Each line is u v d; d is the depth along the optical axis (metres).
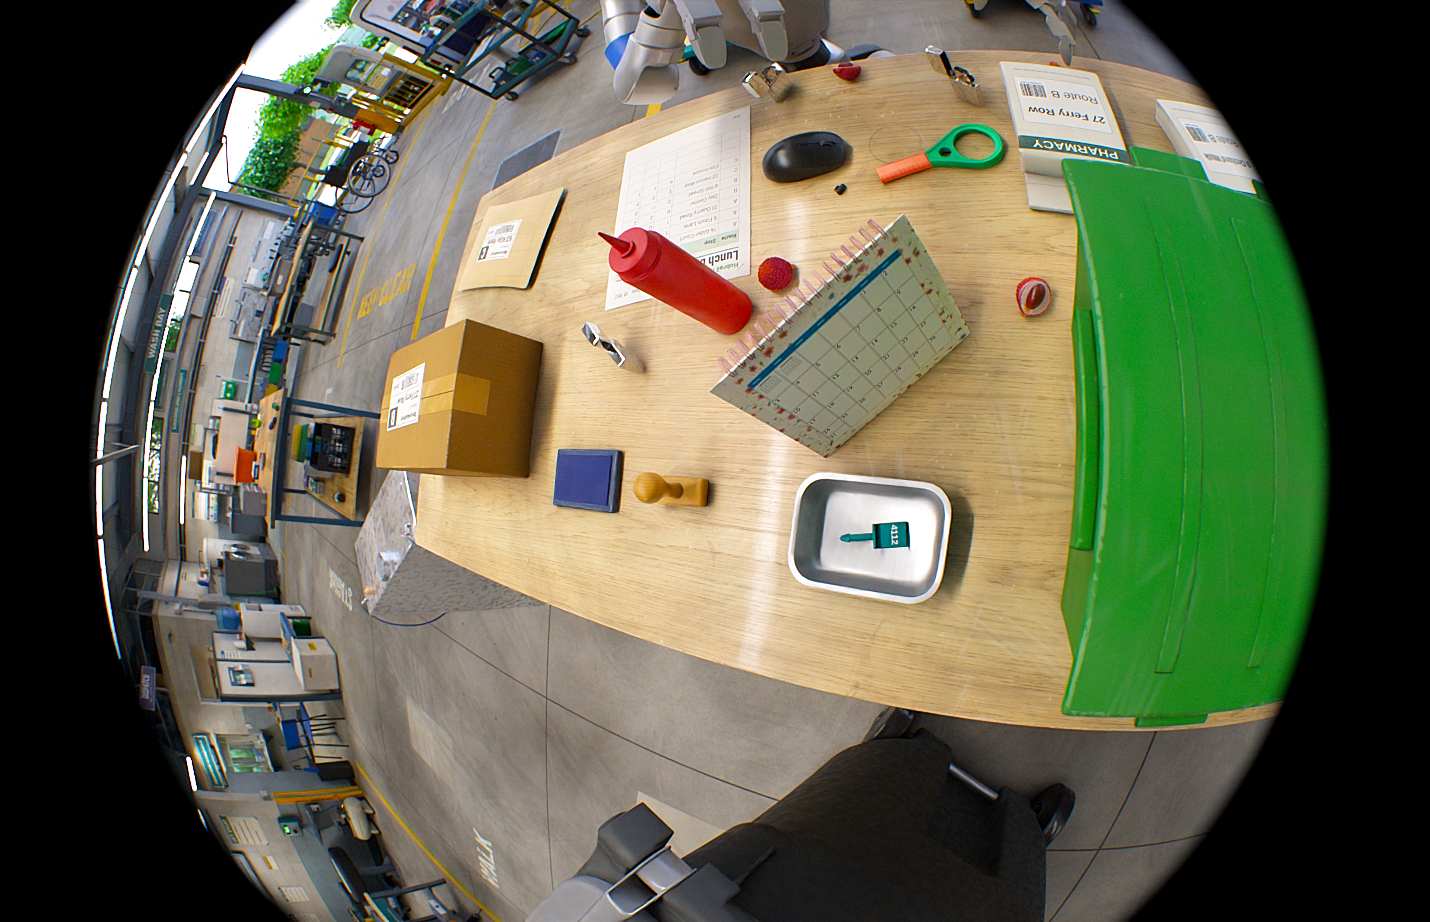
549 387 0.715
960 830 0.771
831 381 0.395
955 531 0.413
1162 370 0.162
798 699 1.369
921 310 0.368
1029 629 0.363
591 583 0.633
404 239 3.533
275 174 12.619
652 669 1.653
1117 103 0.303
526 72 2.507
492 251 0.828
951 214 0.431
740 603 0.519
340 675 3.651
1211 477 0.143
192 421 5.421
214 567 5.566
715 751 1.489
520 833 2.011
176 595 3.834
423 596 1.254
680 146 0.637
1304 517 0.096
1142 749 0.780
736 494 0.535
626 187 0.683
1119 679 0.160
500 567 0.742
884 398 0.441
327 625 3.876
